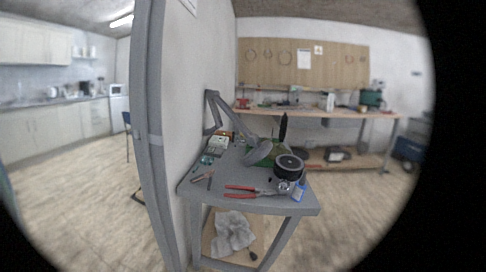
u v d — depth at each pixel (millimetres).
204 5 590
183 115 451
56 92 1707
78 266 319
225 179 434
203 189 383
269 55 1924
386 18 931
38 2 904
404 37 997
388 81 1219
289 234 296
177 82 403
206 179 436
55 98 1566
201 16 561
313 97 1754
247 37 2007
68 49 1667
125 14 1809
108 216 766
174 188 391
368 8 935
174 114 393
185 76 452
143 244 605
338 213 683
